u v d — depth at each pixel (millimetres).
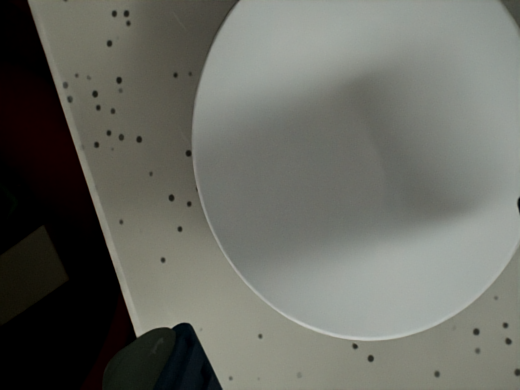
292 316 169
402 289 165
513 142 159
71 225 1052
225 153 169
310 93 165
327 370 213
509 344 204
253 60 167
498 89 158
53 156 1049
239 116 168
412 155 162
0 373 1043
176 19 213
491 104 159
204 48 212
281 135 167
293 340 214
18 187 1053
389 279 165
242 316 216
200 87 169
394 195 164
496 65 158
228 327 217
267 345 215
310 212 167
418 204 163
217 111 169
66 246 1041
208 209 171
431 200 162
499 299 204
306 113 166
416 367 209
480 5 158
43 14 219
